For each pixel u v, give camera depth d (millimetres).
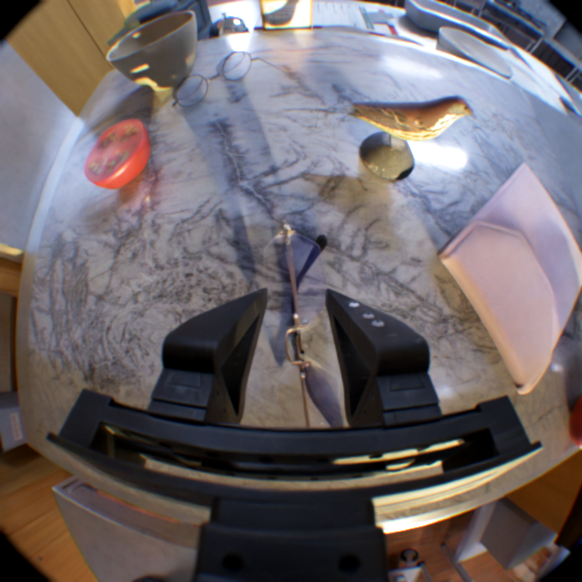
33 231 172
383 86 183
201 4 254
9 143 113
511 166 167
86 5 183
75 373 146
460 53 216
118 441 59
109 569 164
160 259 159
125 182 156
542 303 130
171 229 162
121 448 59
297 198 163
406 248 155
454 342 144
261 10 190
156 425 56
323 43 199
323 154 168
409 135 127
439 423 56
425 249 155
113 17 291
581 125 296
